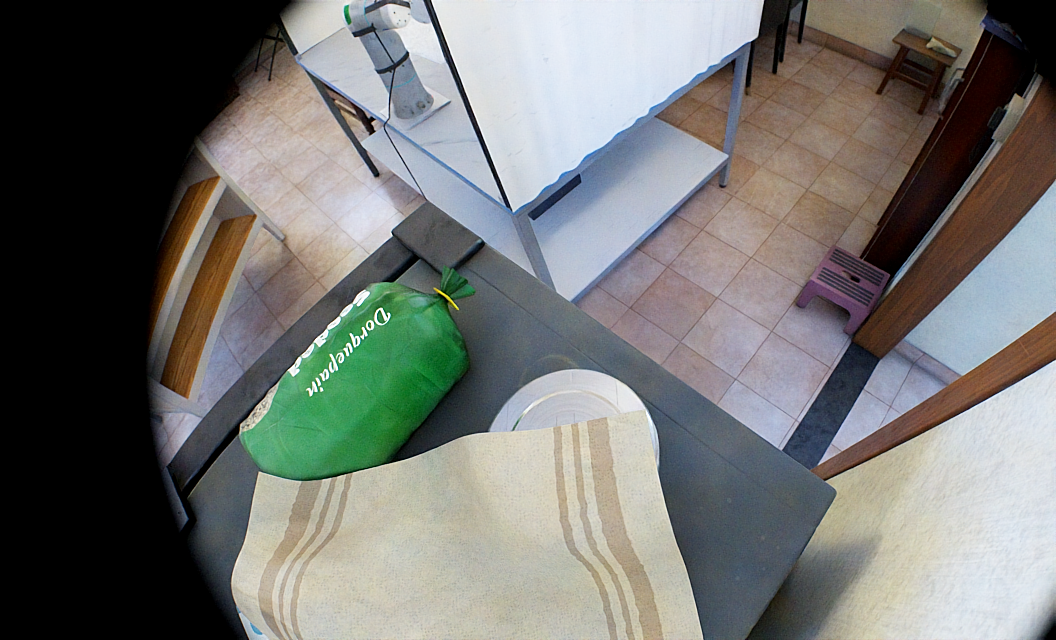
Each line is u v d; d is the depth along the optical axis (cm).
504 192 118.6
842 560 43.3
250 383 45.5
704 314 204.3
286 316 215.0
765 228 225.4
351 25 116.5
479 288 49.4
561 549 30.3
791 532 36.9
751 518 37.5
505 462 32.4
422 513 36.8
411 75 137.7
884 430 58.1
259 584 28.3
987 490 26.9
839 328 198.1
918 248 162.9
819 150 250.6
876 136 255.6
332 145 276.8
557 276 188.9
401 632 29.8
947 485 32.9
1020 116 95.6
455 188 216.1
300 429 31.4
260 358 46.9
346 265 227.6
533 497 31.2
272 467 30.2
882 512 42.0
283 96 316.6
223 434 42.9
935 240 130.2
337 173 262.7
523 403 35.0
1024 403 28.8
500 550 32.8
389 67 130.4
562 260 192.6
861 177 239.9
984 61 105.8
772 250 219.0
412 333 35.8
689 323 202.5
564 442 32.9
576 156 129.7
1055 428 23.4
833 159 246.9
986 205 110.6
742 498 38.3
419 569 33.6
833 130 258.5
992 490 26.3
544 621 33.1
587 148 132.8
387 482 38.3
